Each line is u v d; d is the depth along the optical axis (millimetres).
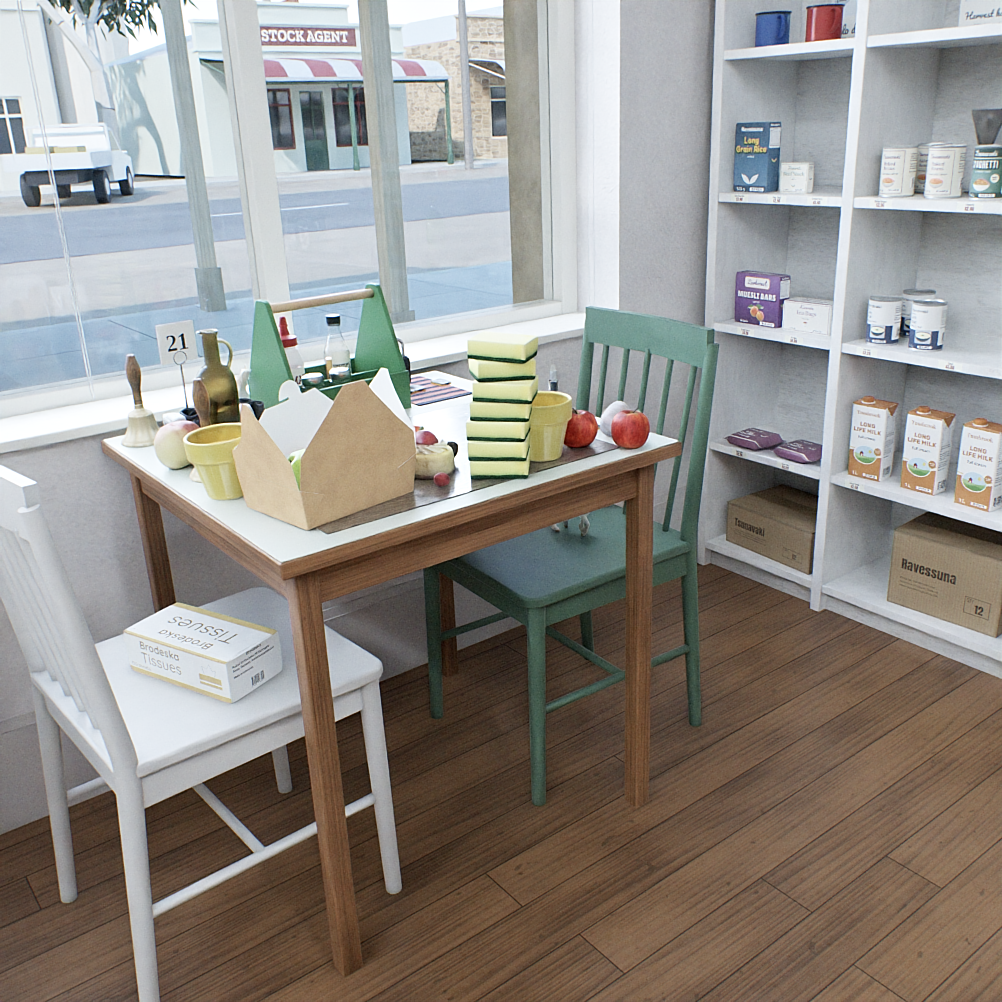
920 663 2422
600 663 2081
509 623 2658
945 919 1659
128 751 1361
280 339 1803
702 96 2601
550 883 1772
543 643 1858
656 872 1788
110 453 1812
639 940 1642
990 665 2357
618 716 2258
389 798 1697
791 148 2746
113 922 1725
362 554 1361
